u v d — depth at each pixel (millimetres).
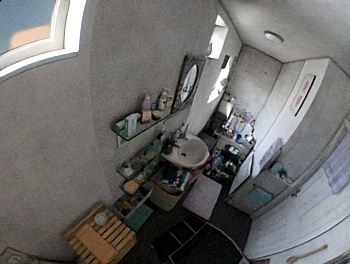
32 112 262
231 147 2507
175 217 1668
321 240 360
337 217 338
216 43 1539
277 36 979
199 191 2077
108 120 628
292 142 1113
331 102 691
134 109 771
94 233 673
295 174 1205
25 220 265
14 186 225
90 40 326
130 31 439
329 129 791
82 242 580
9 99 162
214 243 882
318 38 434
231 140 2546
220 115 3505
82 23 257
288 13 436
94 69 415
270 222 1301
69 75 336
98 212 817
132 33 454
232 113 3659
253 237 1401
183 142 1683
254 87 3081
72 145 485
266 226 1326
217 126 3581
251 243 1330
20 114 219
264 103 3116
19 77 170
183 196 1966
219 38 1481
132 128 649
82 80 395
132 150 985
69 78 342
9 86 147
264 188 1527
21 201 257
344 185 430
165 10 494
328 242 275
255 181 1562
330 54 470
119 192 1113
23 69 172
